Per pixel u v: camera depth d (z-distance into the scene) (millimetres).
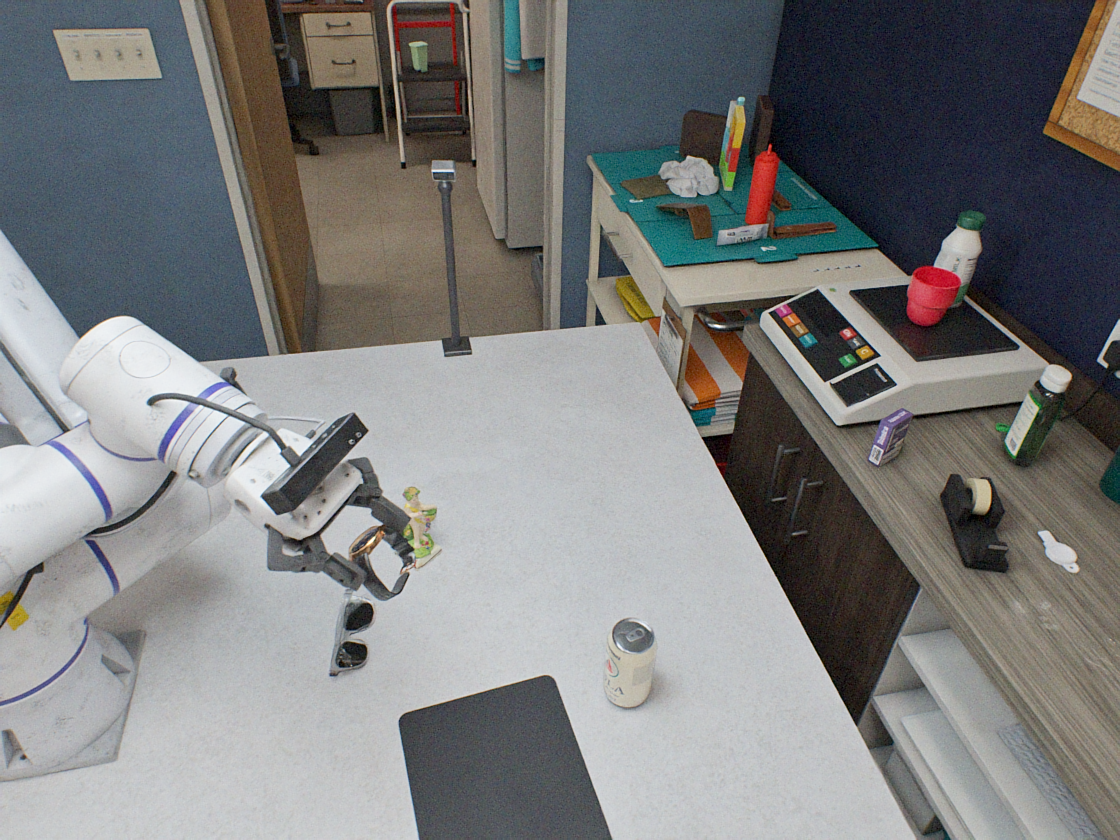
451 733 1042
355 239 3890
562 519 1348
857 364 1423
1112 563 1168
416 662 1127
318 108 5223
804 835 956
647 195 2099
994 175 1570
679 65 2302
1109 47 1285
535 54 3007
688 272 1823
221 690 1087
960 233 1446
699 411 2006
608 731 1052
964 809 1263
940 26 1668
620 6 2171
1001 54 1519
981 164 1600
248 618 1179
